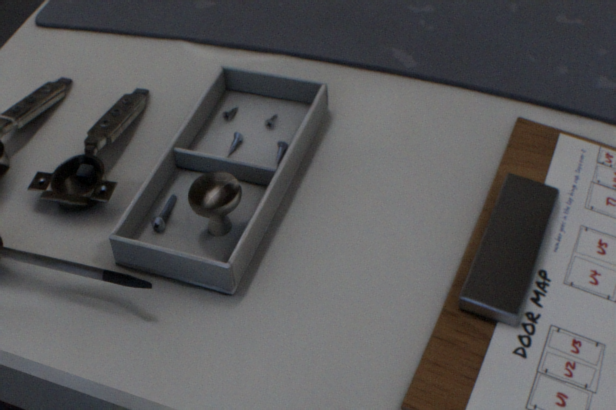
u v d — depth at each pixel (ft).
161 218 1.679
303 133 1.726
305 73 1.934
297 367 1.464
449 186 1.646
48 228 1.781
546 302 1.421
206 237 1.665
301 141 1.725
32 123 2.011
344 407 1.401
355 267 1.568
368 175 1.701
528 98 1.746
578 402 1.298
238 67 1.876
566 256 1.470
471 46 1.879
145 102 1.953
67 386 1.553
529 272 1.432
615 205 1.519
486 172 1.651
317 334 1.496
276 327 1.521
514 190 1.549
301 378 1.449
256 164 1.695
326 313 1.519
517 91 1.761
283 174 1.673
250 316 1.546
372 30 1.972
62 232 1.766
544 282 1.446
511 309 1.395
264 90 1.881
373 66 1.892
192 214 1.710
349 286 1.544
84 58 2.135
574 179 1.575
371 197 1.664
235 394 1.456
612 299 1.397
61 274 1.696
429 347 1.420
